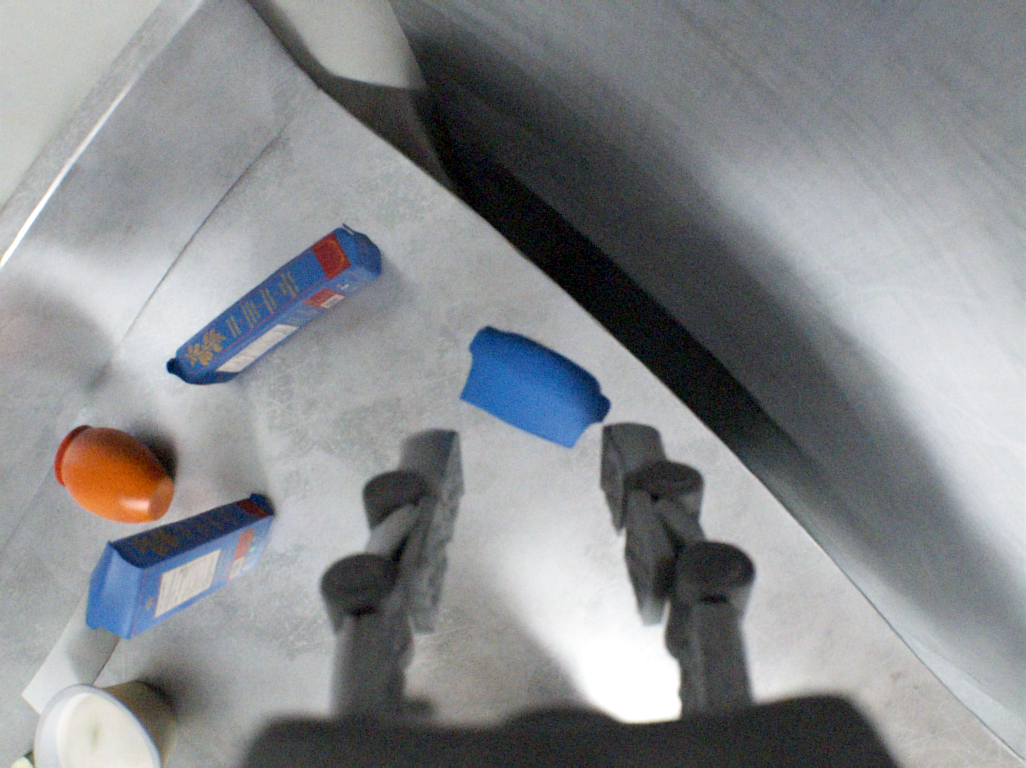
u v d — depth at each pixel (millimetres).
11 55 147
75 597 281
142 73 164
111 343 265
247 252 263
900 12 61
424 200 253
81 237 196
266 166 262
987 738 227
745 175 136
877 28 65
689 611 76
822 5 69
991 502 146
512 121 241
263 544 256
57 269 196
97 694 234
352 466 258
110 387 274
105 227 205
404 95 355
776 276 171
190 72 182
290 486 262
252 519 238
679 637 79
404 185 254
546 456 249
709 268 214
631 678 247
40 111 161
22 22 144
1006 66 58
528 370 135
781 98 97
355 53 280
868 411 188
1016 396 102
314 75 270
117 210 204
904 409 160
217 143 229
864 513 296
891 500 236
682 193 177
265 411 263
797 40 79
